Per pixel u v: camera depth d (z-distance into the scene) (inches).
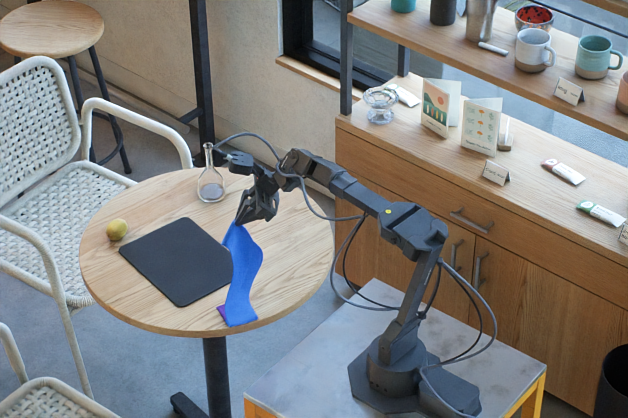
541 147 139.72
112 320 156.52
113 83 196.44
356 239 152.63
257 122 177.61
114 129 173.62
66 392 123.20
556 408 145.13
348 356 113.86
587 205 130.96
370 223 149.42
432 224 100.15
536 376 111.90
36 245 127.80
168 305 115.31
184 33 178.74
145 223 124.20
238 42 171.83
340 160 147.44
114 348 152.84
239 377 149.09
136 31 186.08
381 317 117.66
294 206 126.08
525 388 110.81
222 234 122.86
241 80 175.40
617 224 129.04
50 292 134.27
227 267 118.96
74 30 158.63
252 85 174.34
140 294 116.44
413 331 108.85
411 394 109.61
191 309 114.89
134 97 193.66
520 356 113.74
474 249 139.81
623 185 134.49
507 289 139.36
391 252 149.46
